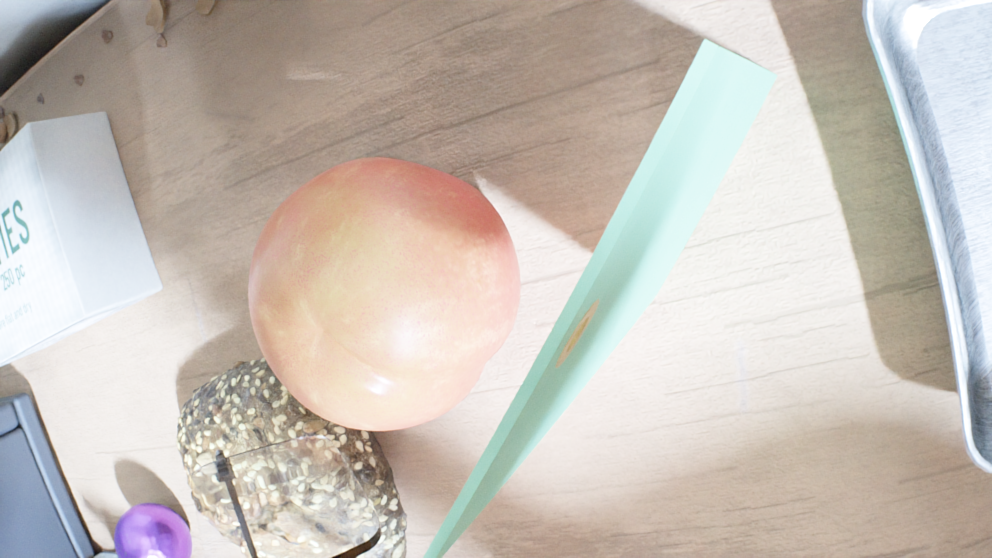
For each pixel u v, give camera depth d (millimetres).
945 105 193
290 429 283
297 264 209
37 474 395
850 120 210
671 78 230
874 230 215
